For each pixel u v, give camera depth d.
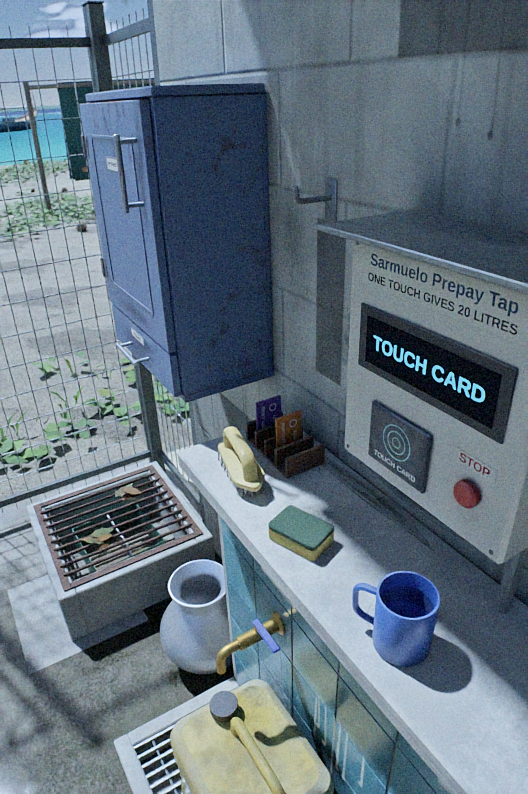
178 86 0.906
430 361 0.639
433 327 0.625
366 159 0.822
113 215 1.186
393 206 0.802
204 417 1.752
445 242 0.596
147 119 0.911
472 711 0.644
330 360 1.055
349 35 0.778
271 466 1.098
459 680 0.681
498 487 0.605
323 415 1.132
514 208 0.635
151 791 1.281
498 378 0.561
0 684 1.637
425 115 0.706
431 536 0.911
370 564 0.862
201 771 1.020
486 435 0.596
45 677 1.660
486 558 0.834
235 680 1.541
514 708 0.644
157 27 1.294
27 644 1.766
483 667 0.696
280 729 1.090
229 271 1.099
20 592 1.961
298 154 0.962
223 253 1.076
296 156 0.969
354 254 0.708
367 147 0.813
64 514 2.033
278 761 1.034
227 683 1.532
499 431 0.579
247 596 1.223
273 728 1.092
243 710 1.128
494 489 0.611
